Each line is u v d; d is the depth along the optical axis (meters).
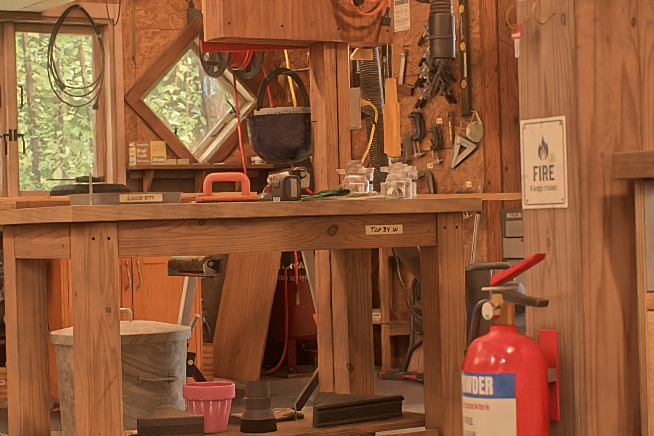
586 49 2.431
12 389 4.190
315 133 4.891
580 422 2.411
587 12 2.434
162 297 6.833
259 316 8.103
